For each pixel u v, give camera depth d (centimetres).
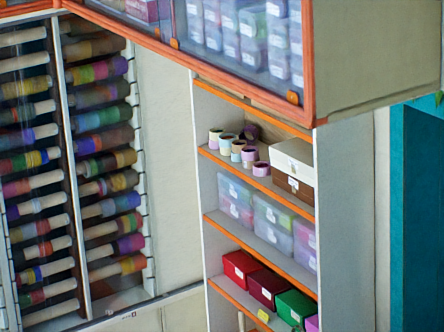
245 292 418.0
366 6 249.9
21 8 378.4
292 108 257.0
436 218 347.5
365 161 345.1
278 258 381.1
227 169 392.3
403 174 333.6
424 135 333.8
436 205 345.8
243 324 433.4
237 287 422.2
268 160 392.2
